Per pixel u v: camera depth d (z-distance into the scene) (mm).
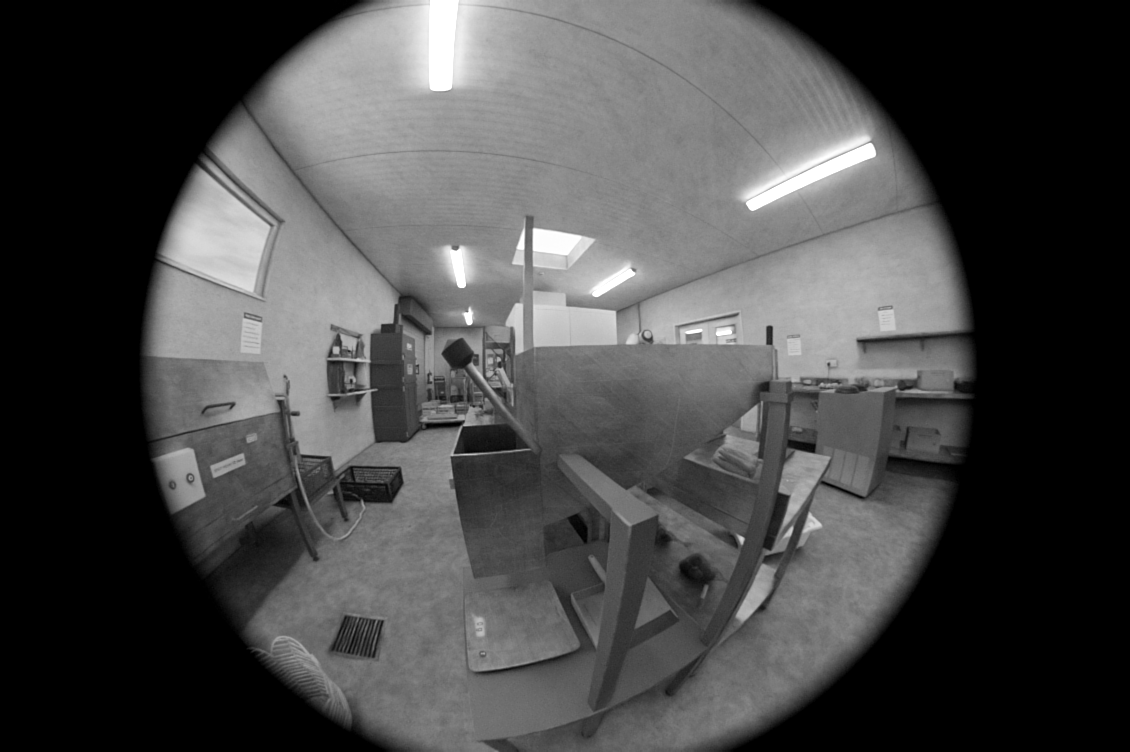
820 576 463
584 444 327
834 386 1522
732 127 882
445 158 1336
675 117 955
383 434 3116
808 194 1180
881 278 1027
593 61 624
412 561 957
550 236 3286
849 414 1025
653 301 5411
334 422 1992
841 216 1189
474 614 400
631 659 281
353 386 2523
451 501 1722
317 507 1148
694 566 671
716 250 2836
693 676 312
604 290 4835
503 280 4324
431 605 687
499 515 306
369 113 688
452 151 1279
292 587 413
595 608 460
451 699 256
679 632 329
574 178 1745
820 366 1994
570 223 2518
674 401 316
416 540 1153
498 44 486
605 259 3514
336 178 1111
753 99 583
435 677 330
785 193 1259
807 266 2001
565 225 2562
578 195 1996
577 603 484
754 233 2178
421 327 5911
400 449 2875
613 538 176
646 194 1901
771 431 280
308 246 1335
